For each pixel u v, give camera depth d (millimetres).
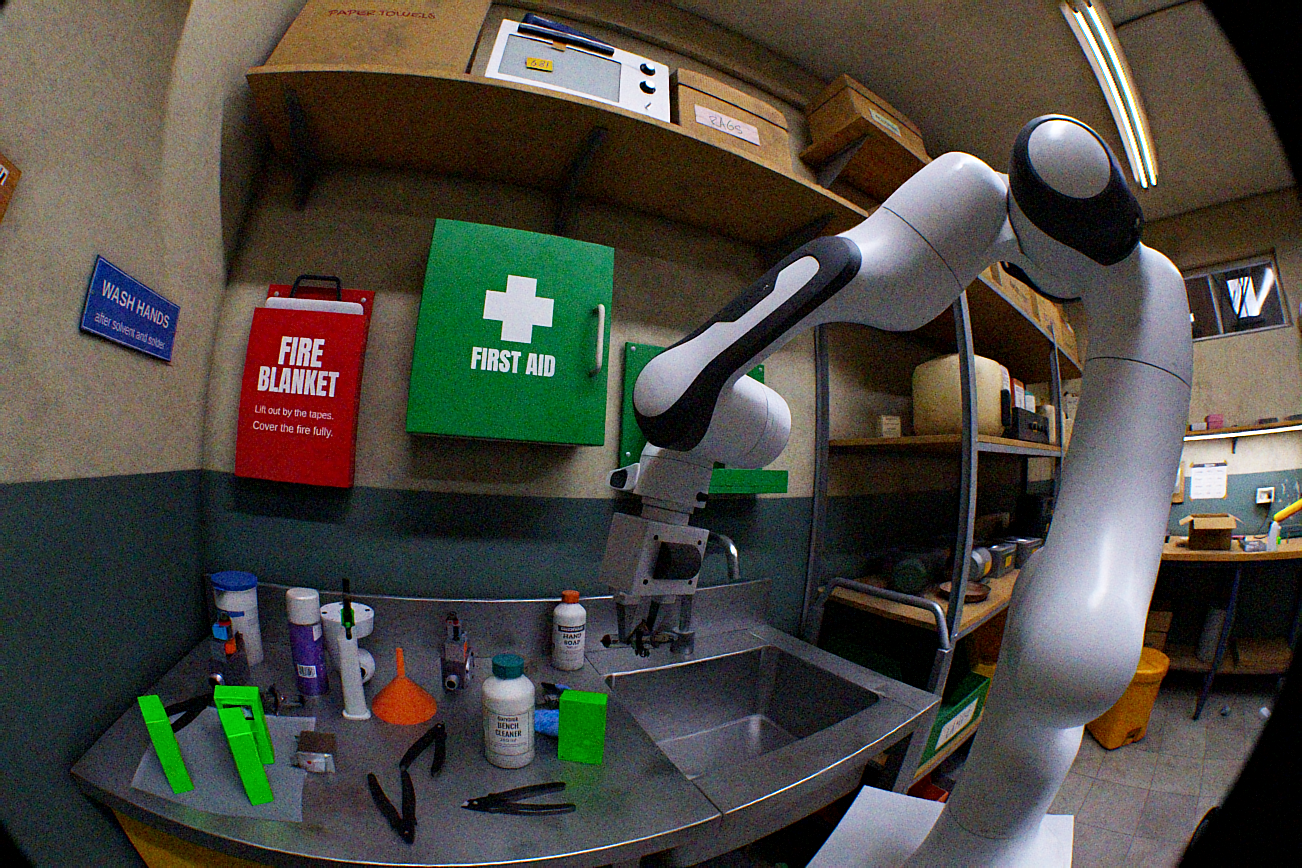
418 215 789
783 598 1035
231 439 639
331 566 693
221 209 551
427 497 768
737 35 1173
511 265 709
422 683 619
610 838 320
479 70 845
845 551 1124
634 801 384
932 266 288
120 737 204
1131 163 802
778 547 1035
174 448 513
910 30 919
